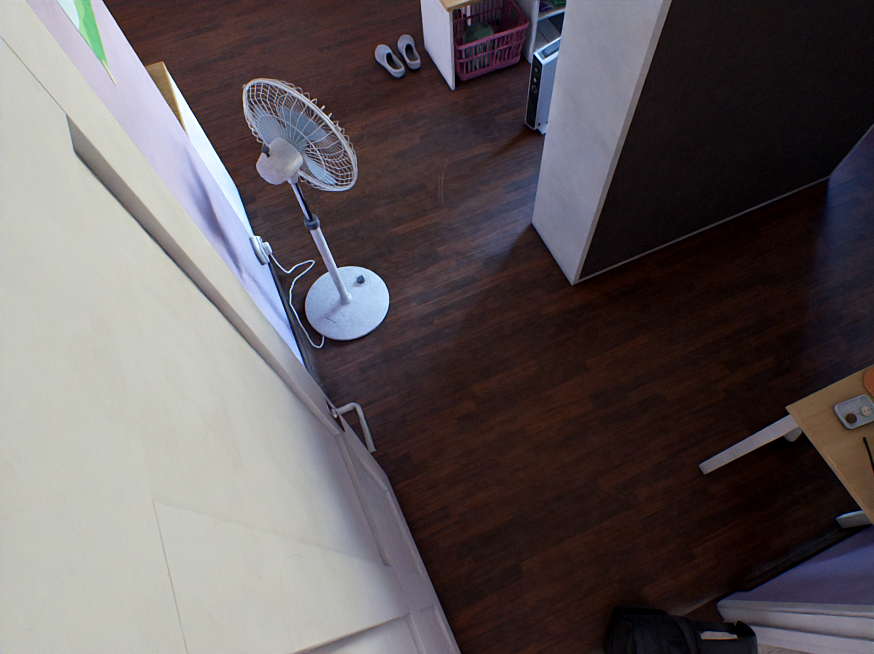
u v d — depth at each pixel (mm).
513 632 1931
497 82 3104
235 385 594
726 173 2221
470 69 3114
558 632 1927
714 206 2448
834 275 2506
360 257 2626
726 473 2143
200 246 655
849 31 1739
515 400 2296
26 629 170
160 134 1417
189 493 363
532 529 2076
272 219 2738
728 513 2080
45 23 904
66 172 358
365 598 706
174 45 3323
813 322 2408
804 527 2050
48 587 187
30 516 193
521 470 2172
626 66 1529
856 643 1251
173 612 255
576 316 2456
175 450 371
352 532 913
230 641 298
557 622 1940
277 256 2642
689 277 2524
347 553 794
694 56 1526
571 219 2249
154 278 485
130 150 534
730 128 1936
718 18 1438
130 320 392
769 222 2641
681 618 1597
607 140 1767
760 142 2119
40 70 391
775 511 2078
